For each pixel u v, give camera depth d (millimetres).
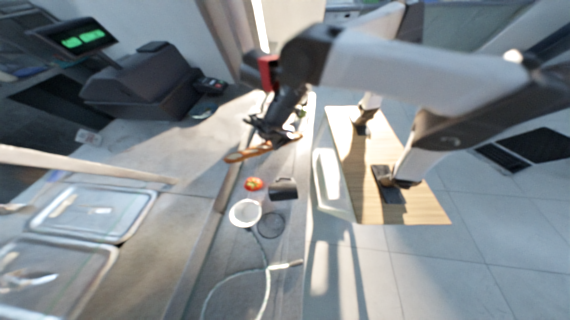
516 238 948
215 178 391
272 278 301
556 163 1253
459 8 1528
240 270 311
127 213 343
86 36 315
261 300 282
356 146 576
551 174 1196
